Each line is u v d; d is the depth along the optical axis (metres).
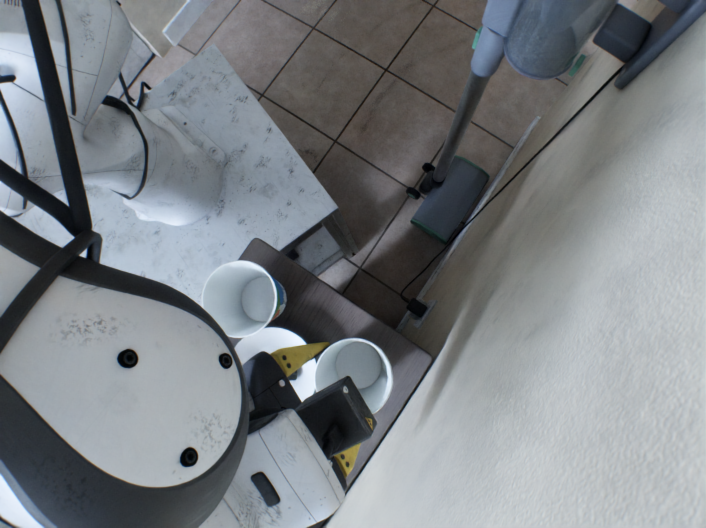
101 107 0.477
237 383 0.158
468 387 0.319
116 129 0.469
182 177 0.601
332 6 1.414
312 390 0.468
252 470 0.228
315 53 1.395
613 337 0.173
